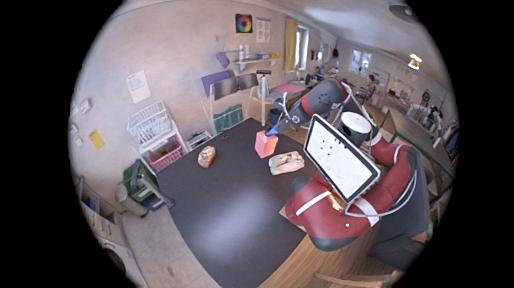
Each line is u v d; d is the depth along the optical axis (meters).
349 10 0.927
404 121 1.452
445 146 0.900
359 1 0.583
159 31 0.672
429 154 0.797
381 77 3.097
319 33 2.653
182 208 0.625
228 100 1.786
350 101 0.405
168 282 0.470
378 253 0.548
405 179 0.224
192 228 0.539
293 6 1.329
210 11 0.898
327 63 3.744
